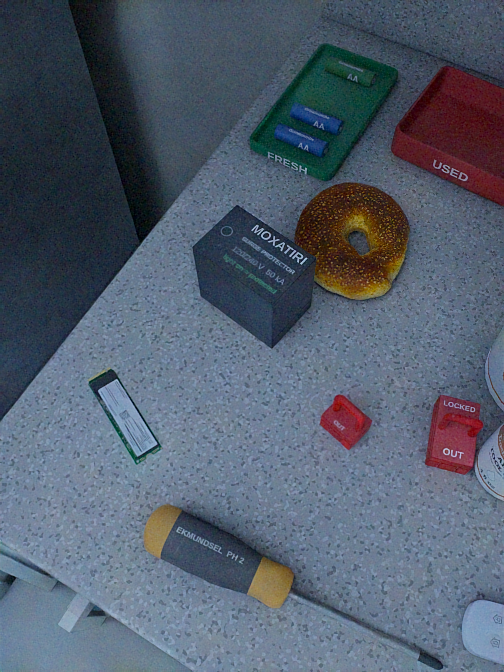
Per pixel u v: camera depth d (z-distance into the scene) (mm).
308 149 586
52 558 440
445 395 489
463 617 417
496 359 462
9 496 460
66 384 499
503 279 534
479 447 470
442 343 508
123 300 532
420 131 606
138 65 935
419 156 577
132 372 502
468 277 535
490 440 431
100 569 436
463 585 427
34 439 479
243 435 477
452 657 408
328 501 454
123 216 1029
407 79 641
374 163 593
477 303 524
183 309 527
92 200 931
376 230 530
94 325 522
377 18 652
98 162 902
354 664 408
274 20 744
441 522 446
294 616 421
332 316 521
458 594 425
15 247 825
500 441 406
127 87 991
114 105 1047
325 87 634
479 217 563
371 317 520
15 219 800
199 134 991
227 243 471
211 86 890
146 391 495
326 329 516
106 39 926
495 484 432
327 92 631
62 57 745
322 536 443
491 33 603
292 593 414
